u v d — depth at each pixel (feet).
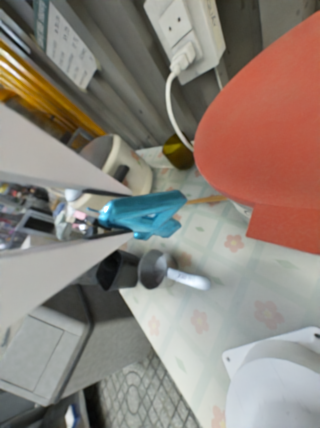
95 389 3.904
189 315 0.813
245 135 0.415
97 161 1.104
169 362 0.779
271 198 0.295
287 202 0.275
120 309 2.835
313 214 0.244
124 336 2.680
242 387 0.419
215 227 0.931
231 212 0.904
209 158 0.456
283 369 0.386
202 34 0.683
